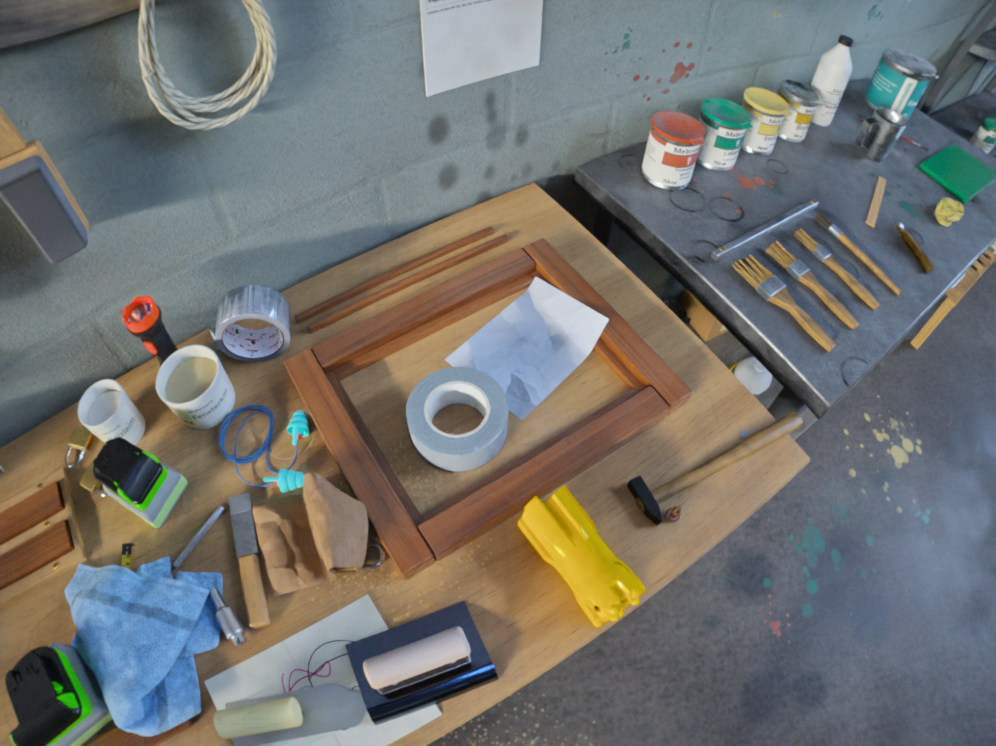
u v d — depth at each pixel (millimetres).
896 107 1302
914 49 1575
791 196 1082
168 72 562
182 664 591
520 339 864
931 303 936
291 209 833
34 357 710
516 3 756
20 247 588
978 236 1067
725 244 969
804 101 1103
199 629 612
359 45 687
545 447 754
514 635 638
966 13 1601
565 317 876
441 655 553
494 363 840
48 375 748
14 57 452
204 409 738
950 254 1022
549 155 1065
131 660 533
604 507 724
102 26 478
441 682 589
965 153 1249
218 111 643
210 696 580
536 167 1072
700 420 793
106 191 621
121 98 548
